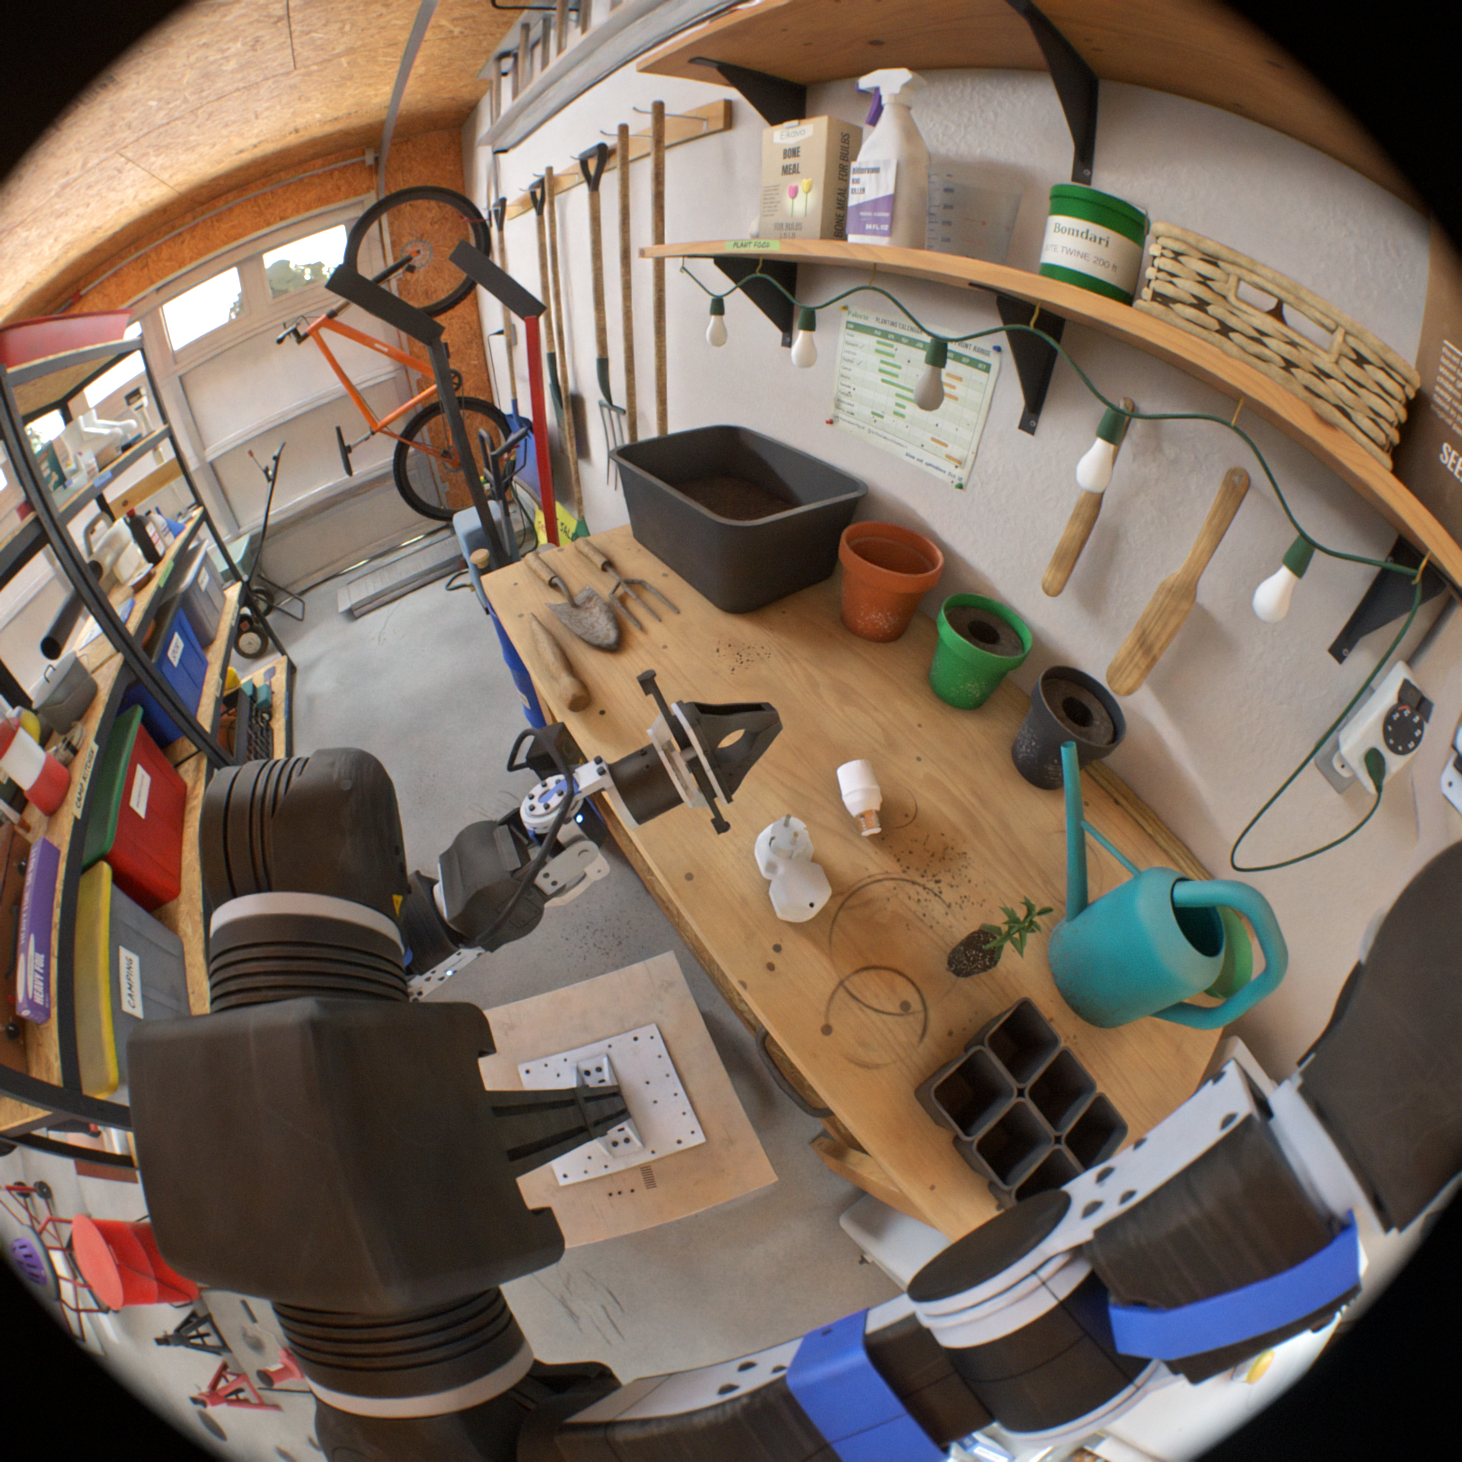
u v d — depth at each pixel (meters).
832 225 0.407
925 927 0.448
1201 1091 0.067
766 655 0.694
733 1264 0.718
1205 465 0.308
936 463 0.619
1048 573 0.514
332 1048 0.099
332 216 1.123
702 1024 0.747
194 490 1.172
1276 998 0.340
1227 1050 0.329
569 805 0.363
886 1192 0.505
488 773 1.625
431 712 1.798
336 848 0.175
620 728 0.608
